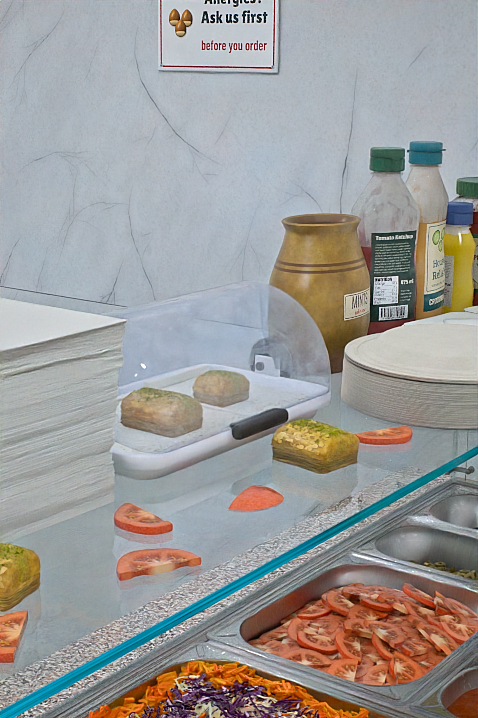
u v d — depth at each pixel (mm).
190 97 2190
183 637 1445
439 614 1544
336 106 2018
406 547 1794
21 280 2534
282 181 2109
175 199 2254
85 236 2404
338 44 1994
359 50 1974
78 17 2309
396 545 1784
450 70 1888
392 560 1666
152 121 2251
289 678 1349
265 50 2073
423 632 1482
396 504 1881
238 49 2104
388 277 1573
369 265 1565
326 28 2002
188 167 2223
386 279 1572
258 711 1282
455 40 1874
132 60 2252
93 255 2401
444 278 1698
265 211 2141
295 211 2104
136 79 2255
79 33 2315
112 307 2398
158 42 2203
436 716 1273
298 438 1116
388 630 1460
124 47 2257
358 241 1460
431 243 1647
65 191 2413
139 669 1367
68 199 2412
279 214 2125
